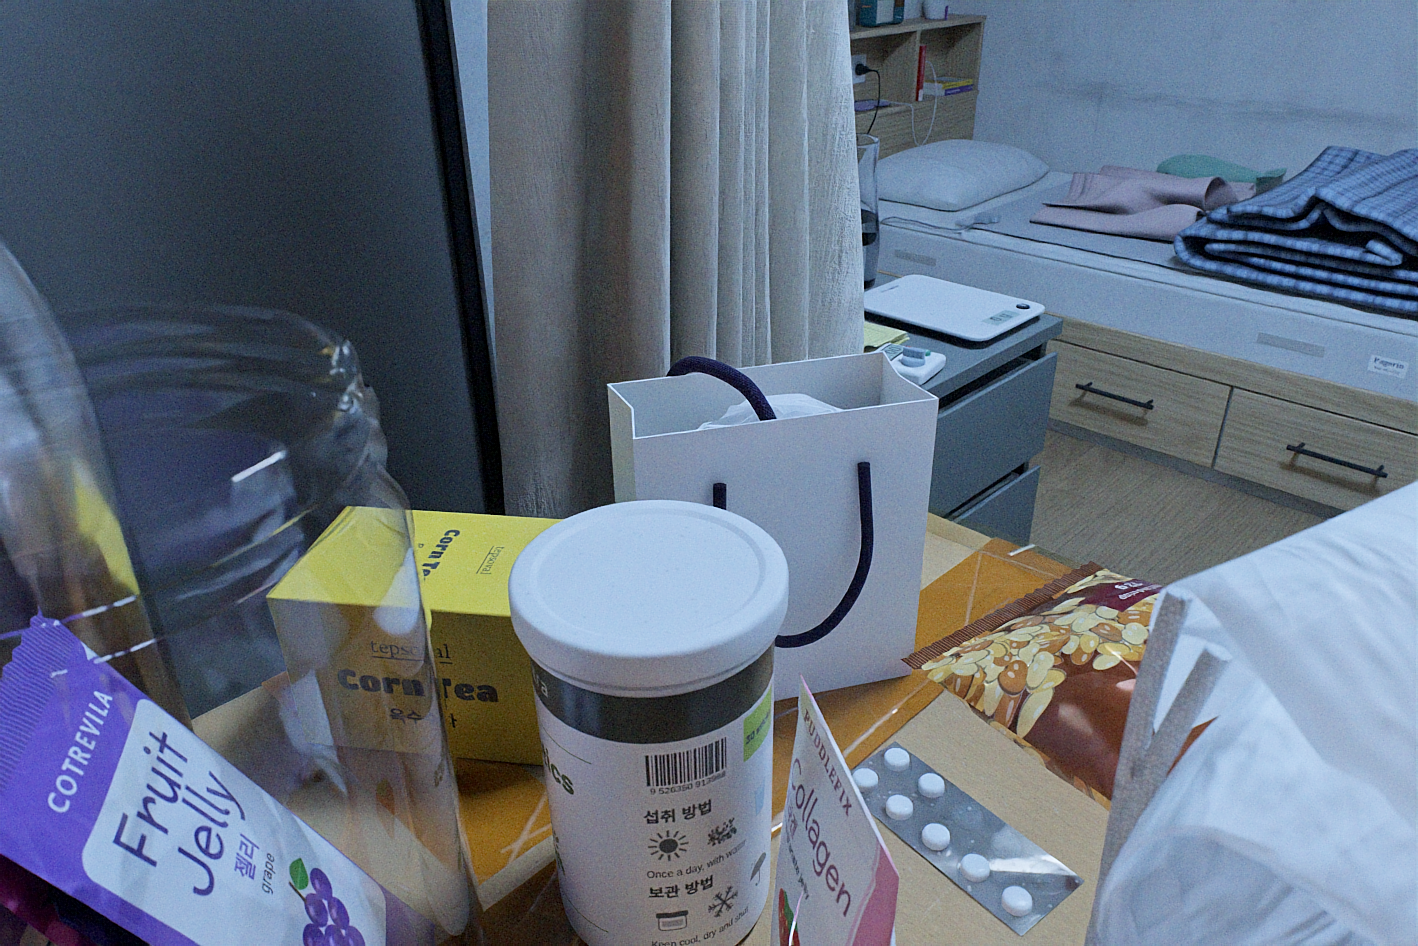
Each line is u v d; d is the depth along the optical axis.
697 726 0.285
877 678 0.456
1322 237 2.287
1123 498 2.468
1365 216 2.125
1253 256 2.348
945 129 3.542
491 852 0.375
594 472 0.895
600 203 0.778
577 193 0.734
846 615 0.434
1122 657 0.398
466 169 0.931
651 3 0.649
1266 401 2.345
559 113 0.692
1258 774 0.149
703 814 0.301
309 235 0.856
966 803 0.393
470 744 0.412
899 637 0.448
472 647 0.387
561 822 0.319
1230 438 2.433
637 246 0.735
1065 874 0.364
